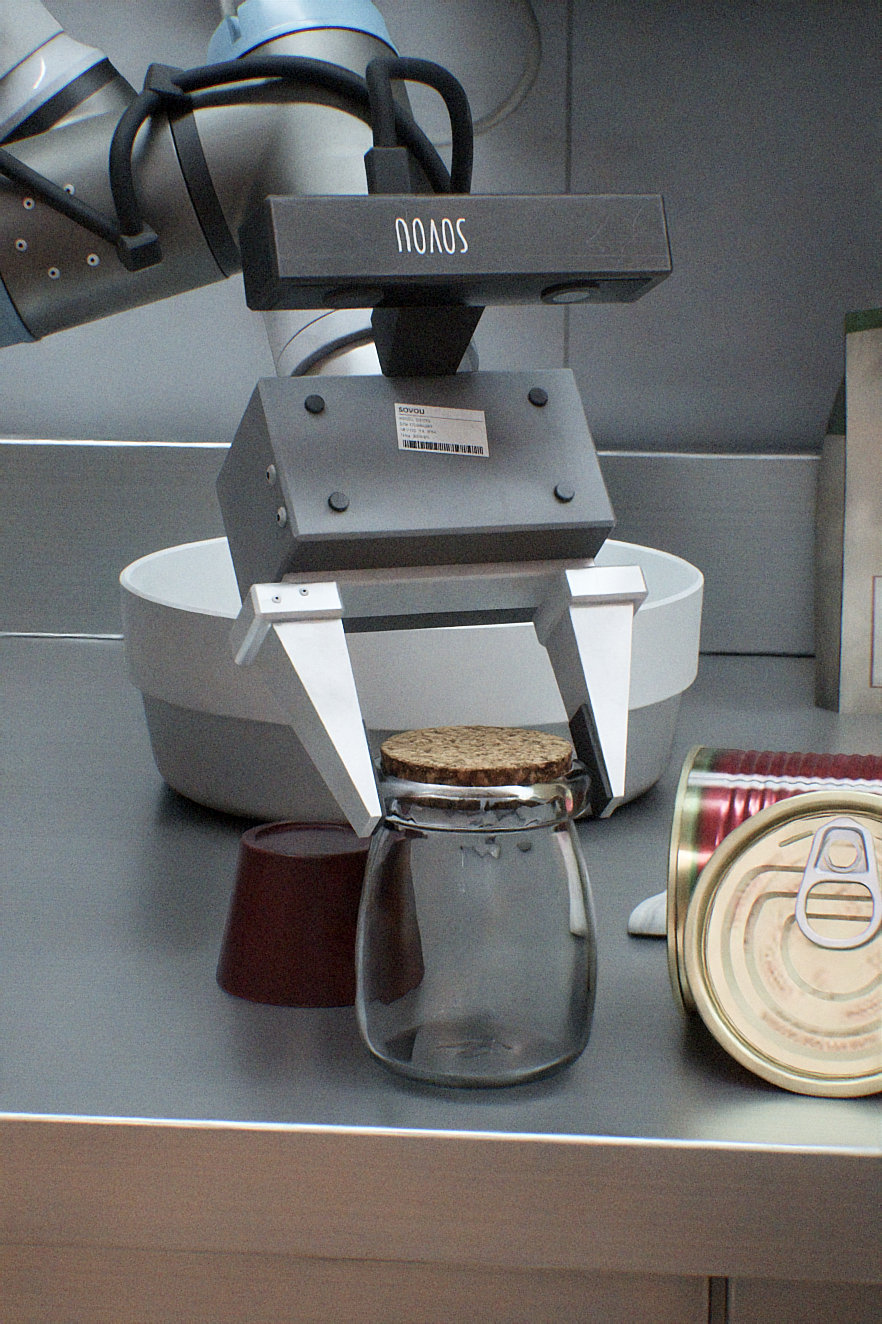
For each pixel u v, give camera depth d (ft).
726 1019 3.180
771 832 3.212
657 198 3.160
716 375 5.232
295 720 3.145
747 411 5.238
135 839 4.079
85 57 3.766
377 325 3.243
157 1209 3.076
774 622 5.227
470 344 3.329
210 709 4.080
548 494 3.219
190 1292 3.159
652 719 4.190
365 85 3.376
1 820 4.172
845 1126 3.048
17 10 3.754
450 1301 3.131
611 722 3.190
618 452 5.203
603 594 3.238
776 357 5.216
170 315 5.310
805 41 5.115
